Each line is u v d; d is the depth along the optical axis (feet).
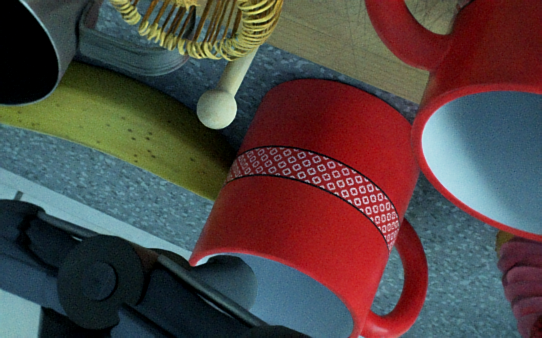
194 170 2.202
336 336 2.036
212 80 2.148
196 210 2.507
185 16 2.037
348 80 2.025
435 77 1.368
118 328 0.664
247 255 2.126
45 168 2.578
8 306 2.540
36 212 0.711
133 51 1.473
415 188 2.196
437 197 2.195
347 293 1.901
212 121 1.405
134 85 2.204
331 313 2.079
